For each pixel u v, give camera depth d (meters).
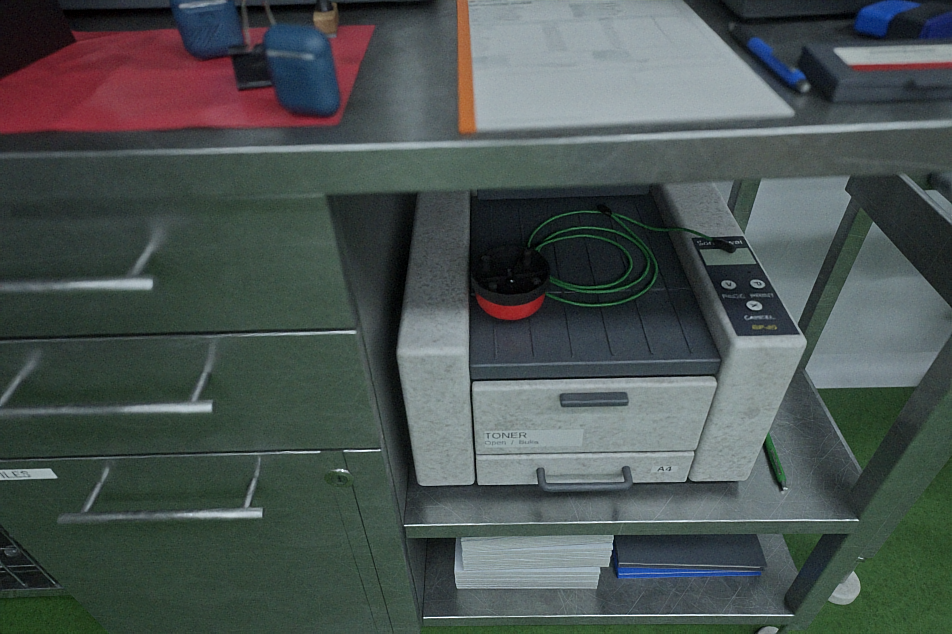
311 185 0.408
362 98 0.446
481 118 0.408
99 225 0.444
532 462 0.726
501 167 0.399
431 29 0.559
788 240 1.205
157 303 0.491
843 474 0.775
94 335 0.520
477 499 0.765
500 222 0.834
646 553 0.934
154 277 0.429
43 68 0.507
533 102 0.425
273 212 0.436
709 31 0.519
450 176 0.404
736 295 0.652
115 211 0.436
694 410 0.663
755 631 1.021
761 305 0.636
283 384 0.553
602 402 0.635
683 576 0.938
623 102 0.419
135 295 0.486
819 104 0.408
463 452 0.713
